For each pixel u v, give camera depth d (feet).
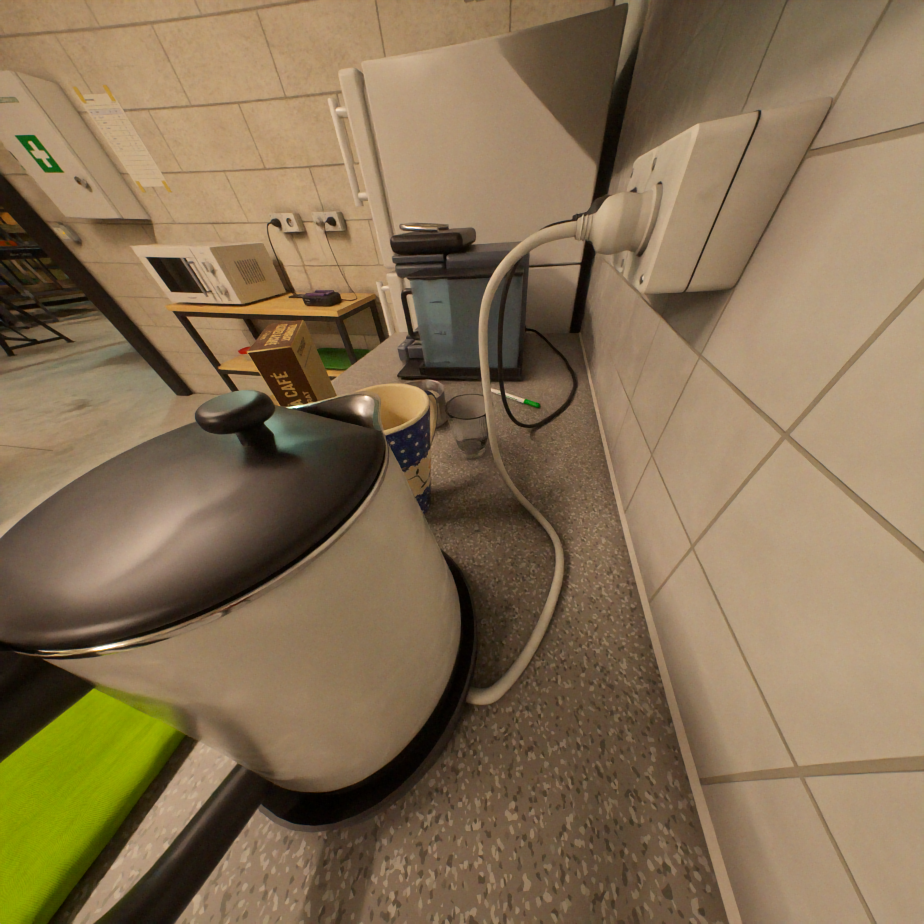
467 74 2.079
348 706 0.434
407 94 2.195
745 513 0.526
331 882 0.571
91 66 4.795
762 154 0.508
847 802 0.370
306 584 0.312
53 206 6.284
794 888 0.433
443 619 0.613
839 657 0.377
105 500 0.334
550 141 2.176
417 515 0.523
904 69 0.390
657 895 0.545
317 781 0.518
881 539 0.342
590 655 0.789
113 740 0.715
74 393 9.334
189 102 4.752
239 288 5.145
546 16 3.553
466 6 3.630
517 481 1.299
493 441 1.118
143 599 0.255
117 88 4.872
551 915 0.535
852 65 0.455
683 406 0.758
